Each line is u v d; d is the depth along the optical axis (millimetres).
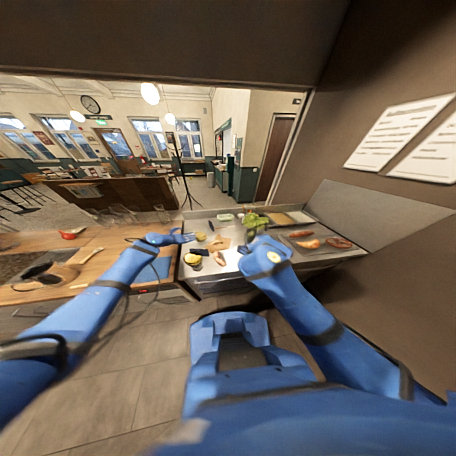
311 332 193
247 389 110
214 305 1210
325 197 938
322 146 898
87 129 4654
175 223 1008
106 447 637
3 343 114
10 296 515
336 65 739
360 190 724
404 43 507
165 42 651
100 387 797
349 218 804
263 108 1916
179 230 922
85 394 775
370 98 625
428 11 449
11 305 506
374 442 54
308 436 58
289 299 216
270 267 226
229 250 742
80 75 738
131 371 854
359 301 828
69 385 804
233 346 407
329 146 852
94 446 640
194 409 85
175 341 986
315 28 684
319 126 895
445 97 441
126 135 4953
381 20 553
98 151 5200
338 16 666
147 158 5839
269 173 2897
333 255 705
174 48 669
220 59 719
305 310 203
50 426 686
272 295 236
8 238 845
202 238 760
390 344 708
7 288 544
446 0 417
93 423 693
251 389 109
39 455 621
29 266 647
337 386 94
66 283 555
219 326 858
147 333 1028
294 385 107
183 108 4588
